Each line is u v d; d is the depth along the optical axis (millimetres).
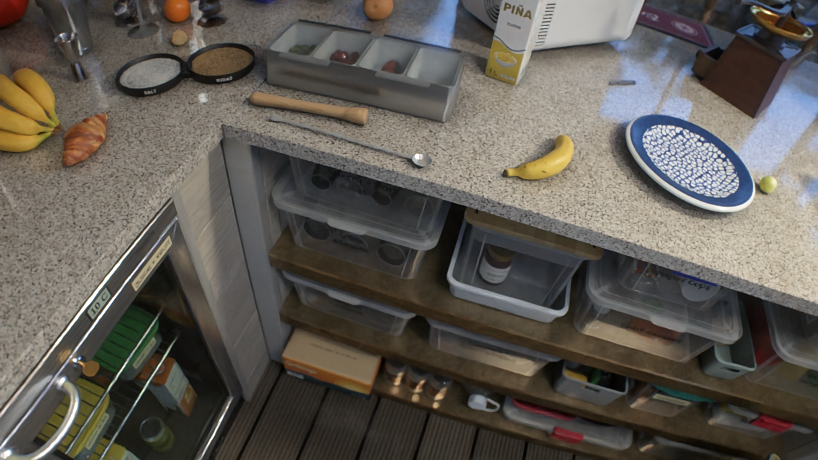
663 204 764
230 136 789
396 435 1376
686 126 895
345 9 1107
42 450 515
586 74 1028
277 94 842
